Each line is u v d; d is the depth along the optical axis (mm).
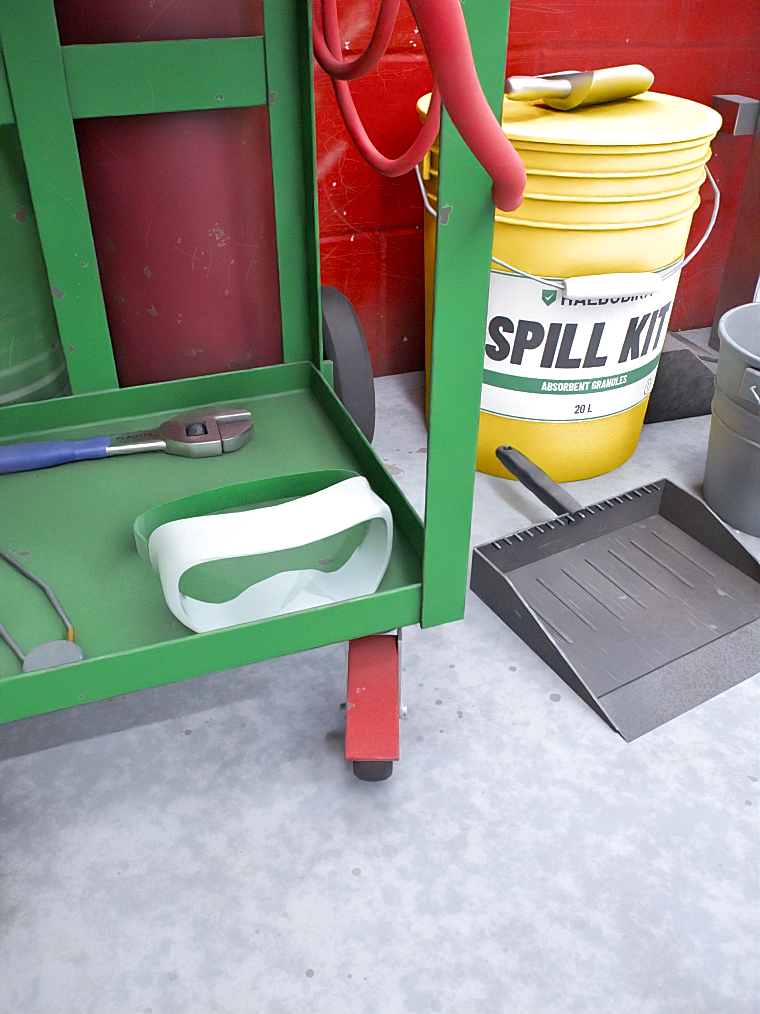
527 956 530
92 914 549
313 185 700
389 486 651
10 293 730
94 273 702
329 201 1032
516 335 872
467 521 525
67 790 628
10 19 588
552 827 607
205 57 648
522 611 749
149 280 760
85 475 701
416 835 601
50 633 548
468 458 499
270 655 533
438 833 602
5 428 744
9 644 532
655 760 655
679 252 874
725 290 1227
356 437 710
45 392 795
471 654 749
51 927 541
